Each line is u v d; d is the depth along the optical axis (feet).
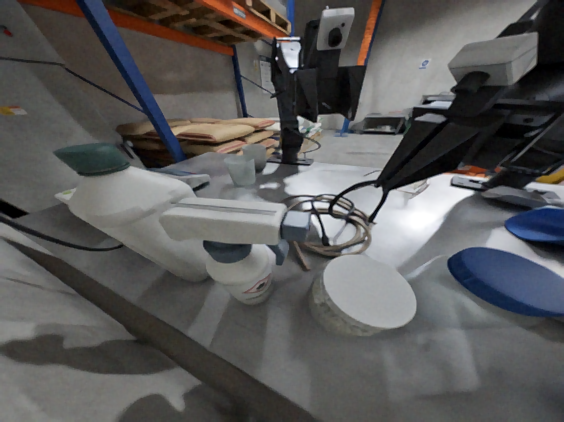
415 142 0.550
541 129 0.417
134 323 0.813
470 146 0.485
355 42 12.224
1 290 0.519
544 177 5.433
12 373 0.281
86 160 0.356
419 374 0.502
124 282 0.794
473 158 0.564
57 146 3.440
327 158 9.525
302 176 1.771
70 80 3.311
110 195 0.390
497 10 9.344
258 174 1.860
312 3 11.607
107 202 0.385
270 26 6.266
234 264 0.405
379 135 14.220
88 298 0.845
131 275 0.825
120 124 5.630
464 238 0.954
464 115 0.472
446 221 1.083
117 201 0.392
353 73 0.710
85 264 0.892
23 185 3.232
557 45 0.401
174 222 0.306
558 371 0.497
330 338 0.584
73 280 1.041
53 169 3.494
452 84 12.003
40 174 3.368
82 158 0.350
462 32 10.274
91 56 5.033
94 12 2.637
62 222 1.221
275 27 6.486
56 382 0.304
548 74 0.446
